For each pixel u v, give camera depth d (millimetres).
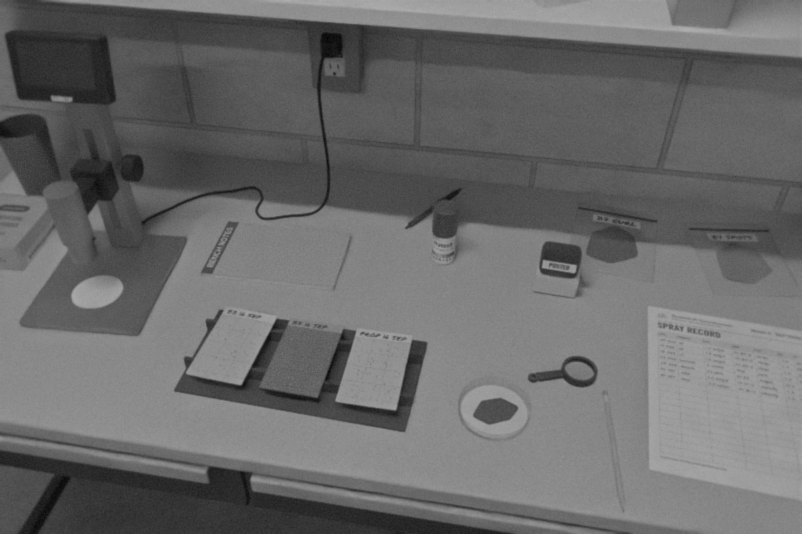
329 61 1131
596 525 819
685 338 1003
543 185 1278
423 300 1061
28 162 1191
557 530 833
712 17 753
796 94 1097
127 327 1003
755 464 853
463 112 1213
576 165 1241
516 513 832
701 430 889
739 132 1151
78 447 913
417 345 989
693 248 1151
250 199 1247
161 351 986
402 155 1289
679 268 1115
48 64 910
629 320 1031
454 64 1161
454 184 1282
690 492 827
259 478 881
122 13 1206
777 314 1041
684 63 1096
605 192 1265
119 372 958
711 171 1204
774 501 818
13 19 1249
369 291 1075
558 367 966
